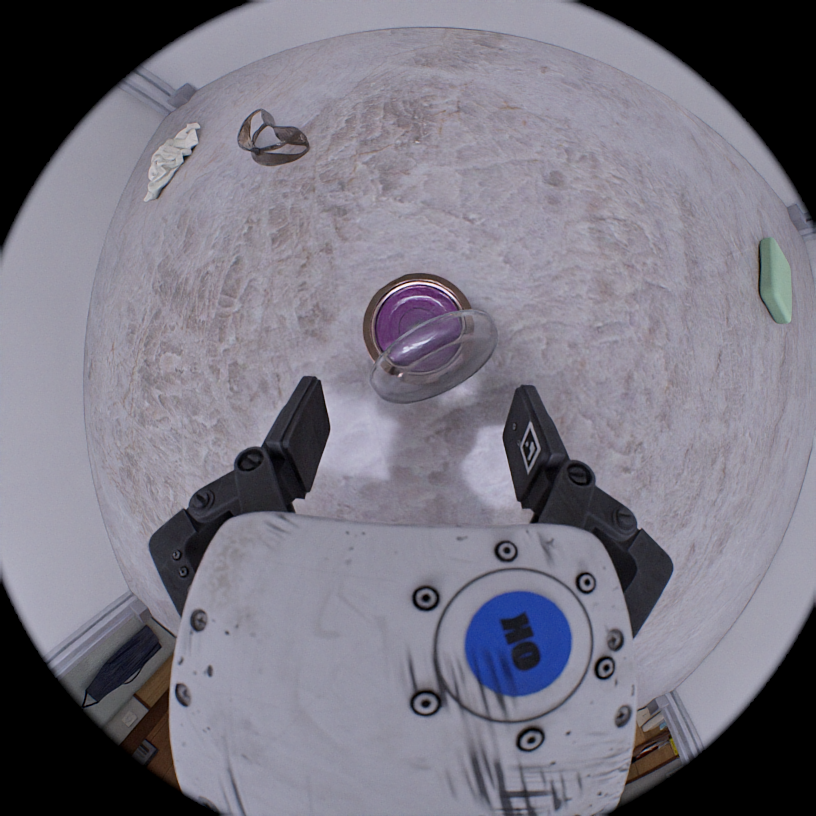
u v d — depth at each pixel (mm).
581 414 186
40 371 159
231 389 216
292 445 87
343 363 201
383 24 112
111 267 221
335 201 182
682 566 191
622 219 156
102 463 275
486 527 59
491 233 175
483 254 178
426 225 179
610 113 127
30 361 133
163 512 258
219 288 204
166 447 239
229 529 53
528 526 58
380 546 53
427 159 168
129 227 209
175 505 251
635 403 179
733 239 128
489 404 194
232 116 170
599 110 129
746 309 141
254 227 192
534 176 161
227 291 204
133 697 436
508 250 175
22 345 110
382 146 170
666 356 169
